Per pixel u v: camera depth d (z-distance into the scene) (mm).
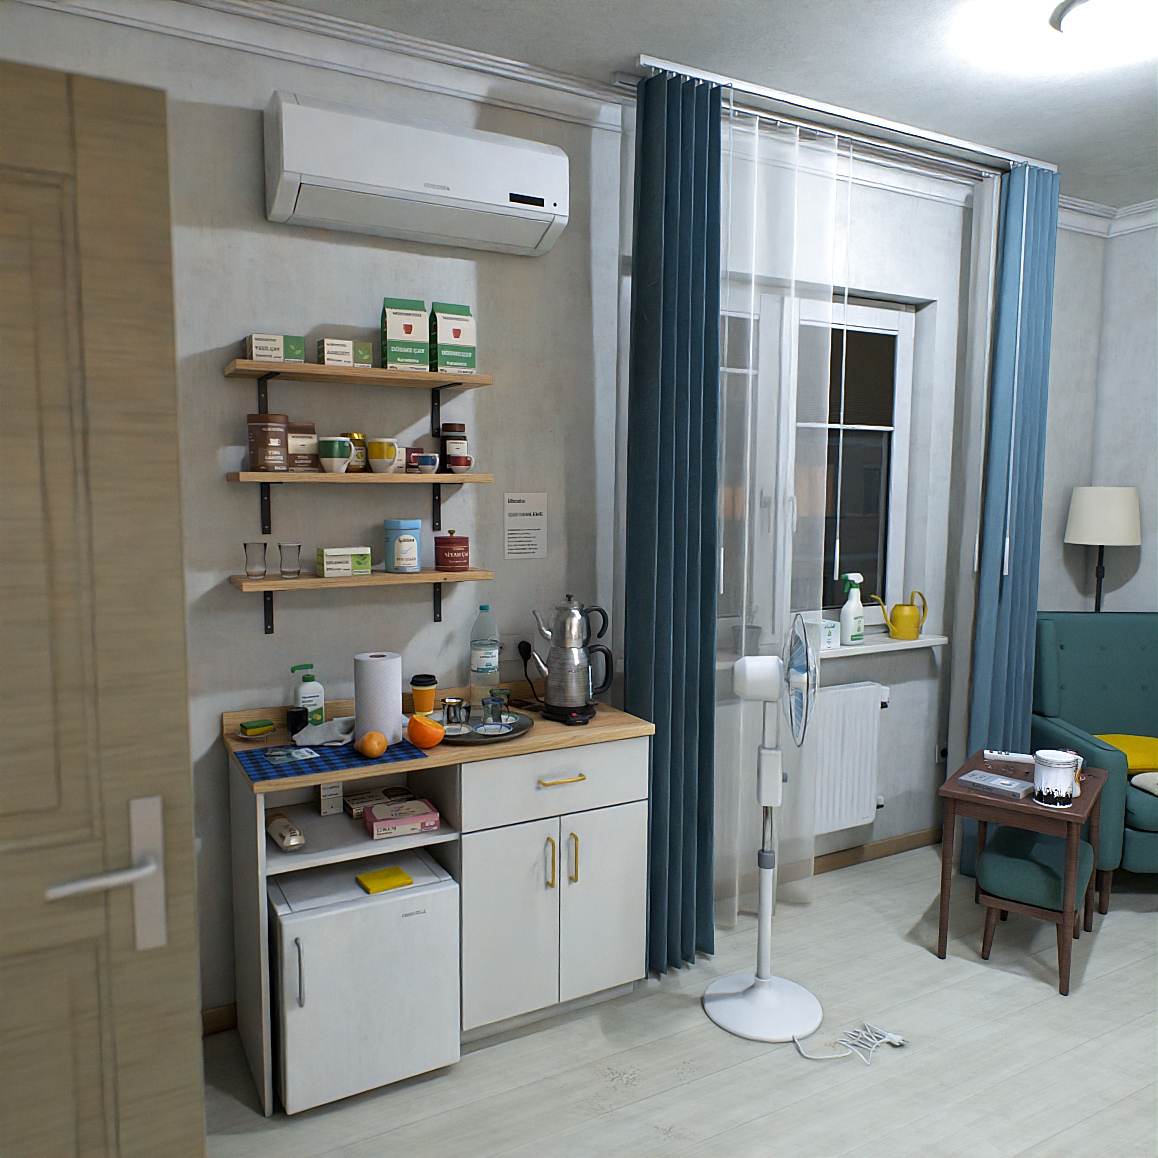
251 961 2361
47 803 1235
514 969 2550
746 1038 2604
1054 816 2797
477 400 2835
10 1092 1246
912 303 3815
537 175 2632
